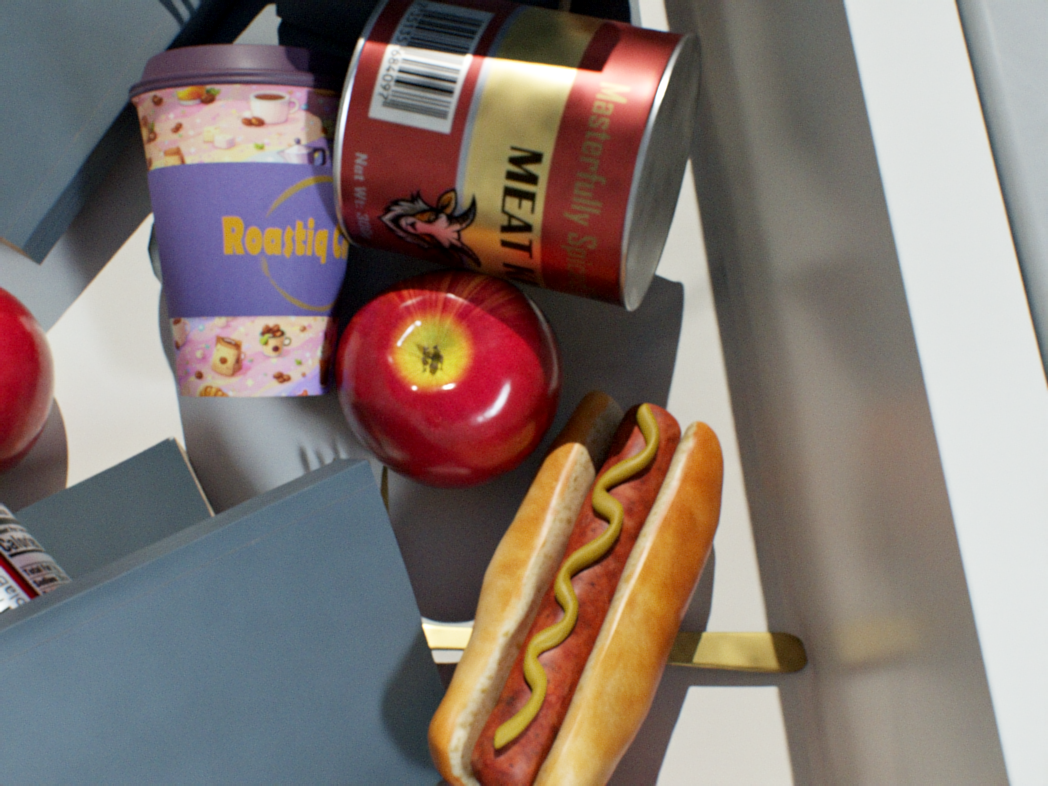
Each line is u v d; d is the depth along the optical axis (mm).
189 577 418
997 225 372
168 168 478
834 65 409
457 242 471
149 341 541
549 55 449
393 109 455
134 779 407
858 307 408
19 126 533
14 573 435
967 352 361
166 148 478
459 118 449
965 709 354
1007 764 330
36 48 542
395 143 456
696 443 484
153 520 497
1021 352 361
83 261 551
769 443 526
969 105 383
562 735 429
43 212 523
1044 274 367
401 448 476
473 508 521
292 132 473
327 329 496
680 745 494
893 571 400
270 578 434
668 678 502
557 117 442
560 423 531
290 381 485
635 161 436
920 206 374
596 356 539
